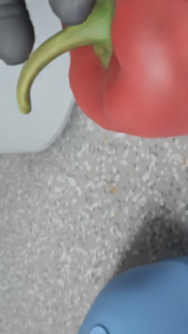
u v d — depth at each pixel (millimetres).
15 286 408
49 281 364
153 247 273
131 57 172
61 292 350
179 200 258
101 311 227
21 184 407
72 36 196
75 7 165
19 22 166
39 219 380
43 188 377
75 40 196
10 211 422
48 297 364
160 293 217
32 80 206
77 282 333
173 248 260
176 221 259
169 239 263
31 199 392
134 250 286
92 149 325
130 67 175
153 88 174
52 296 359
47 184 372
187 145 255
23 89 208
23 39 167
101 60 208
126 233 293
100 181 316
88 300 322
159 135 191
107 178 310
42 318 370
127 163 294
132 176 290
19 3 169
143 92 176
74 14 167
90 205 324
